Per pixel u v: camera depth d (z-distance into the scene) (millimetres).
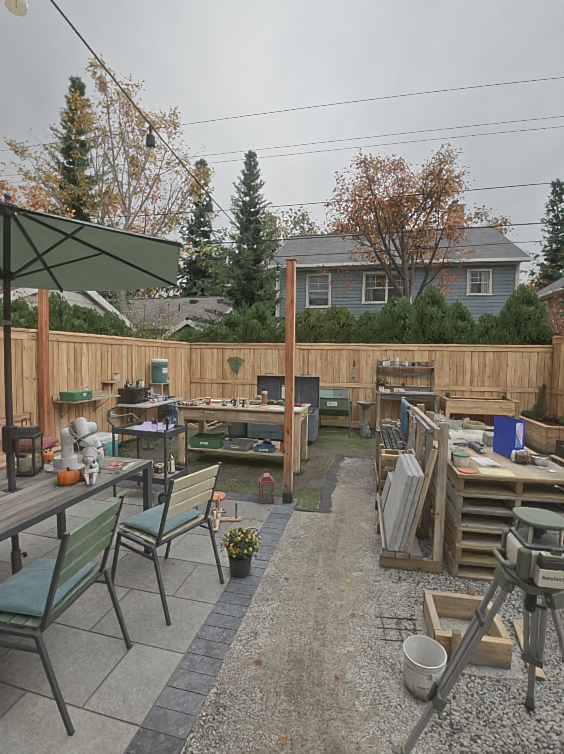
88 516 3367
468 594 2088
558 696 1548
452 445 3245
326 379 7895
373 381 7679
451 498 2599
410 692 1589
